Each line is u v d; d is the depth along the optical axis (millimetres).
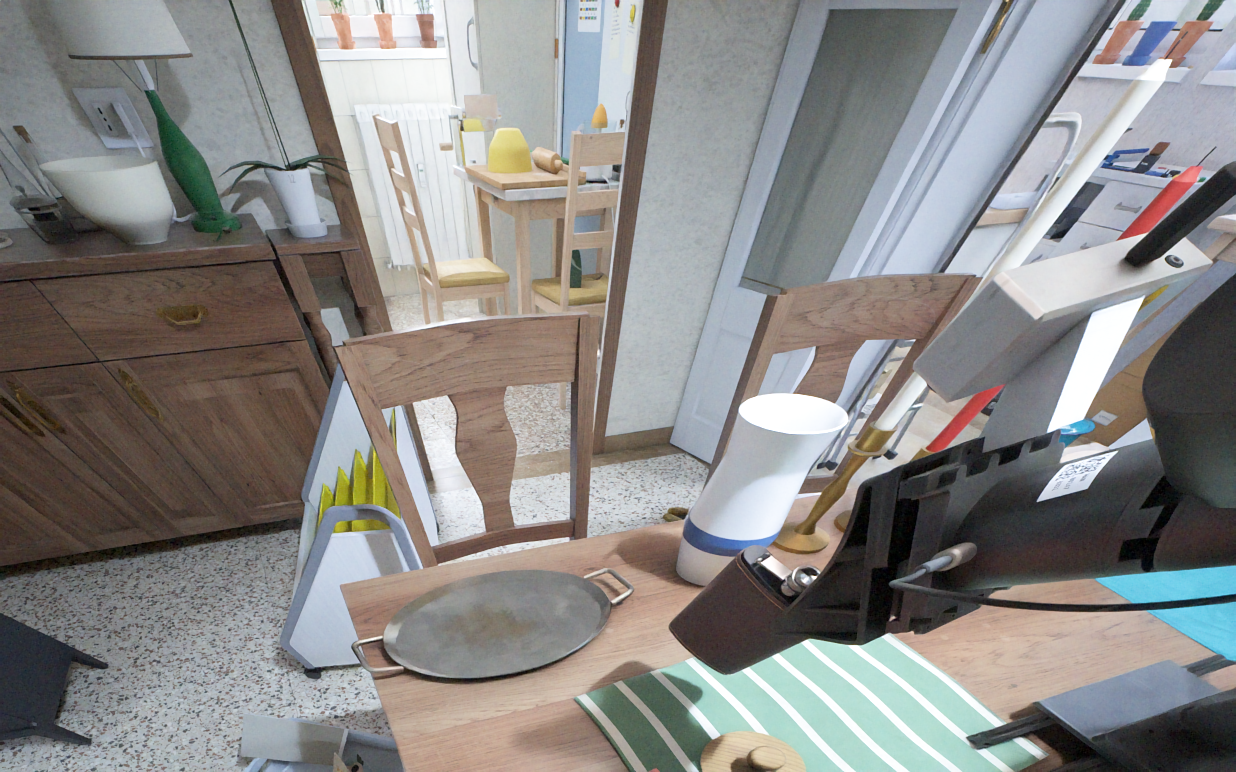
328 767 1193
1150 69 229
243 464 1379
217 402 1210
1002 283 112
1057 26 910
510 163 1762
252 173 1050
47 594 1561
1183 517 121
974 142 1048
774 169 1244
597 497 1869
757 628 295
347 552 886
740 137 1223
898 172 1076
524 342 568
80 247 939
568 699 425
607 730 403
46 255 909
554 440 2118
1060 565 149
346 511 789
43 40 841
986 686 433
